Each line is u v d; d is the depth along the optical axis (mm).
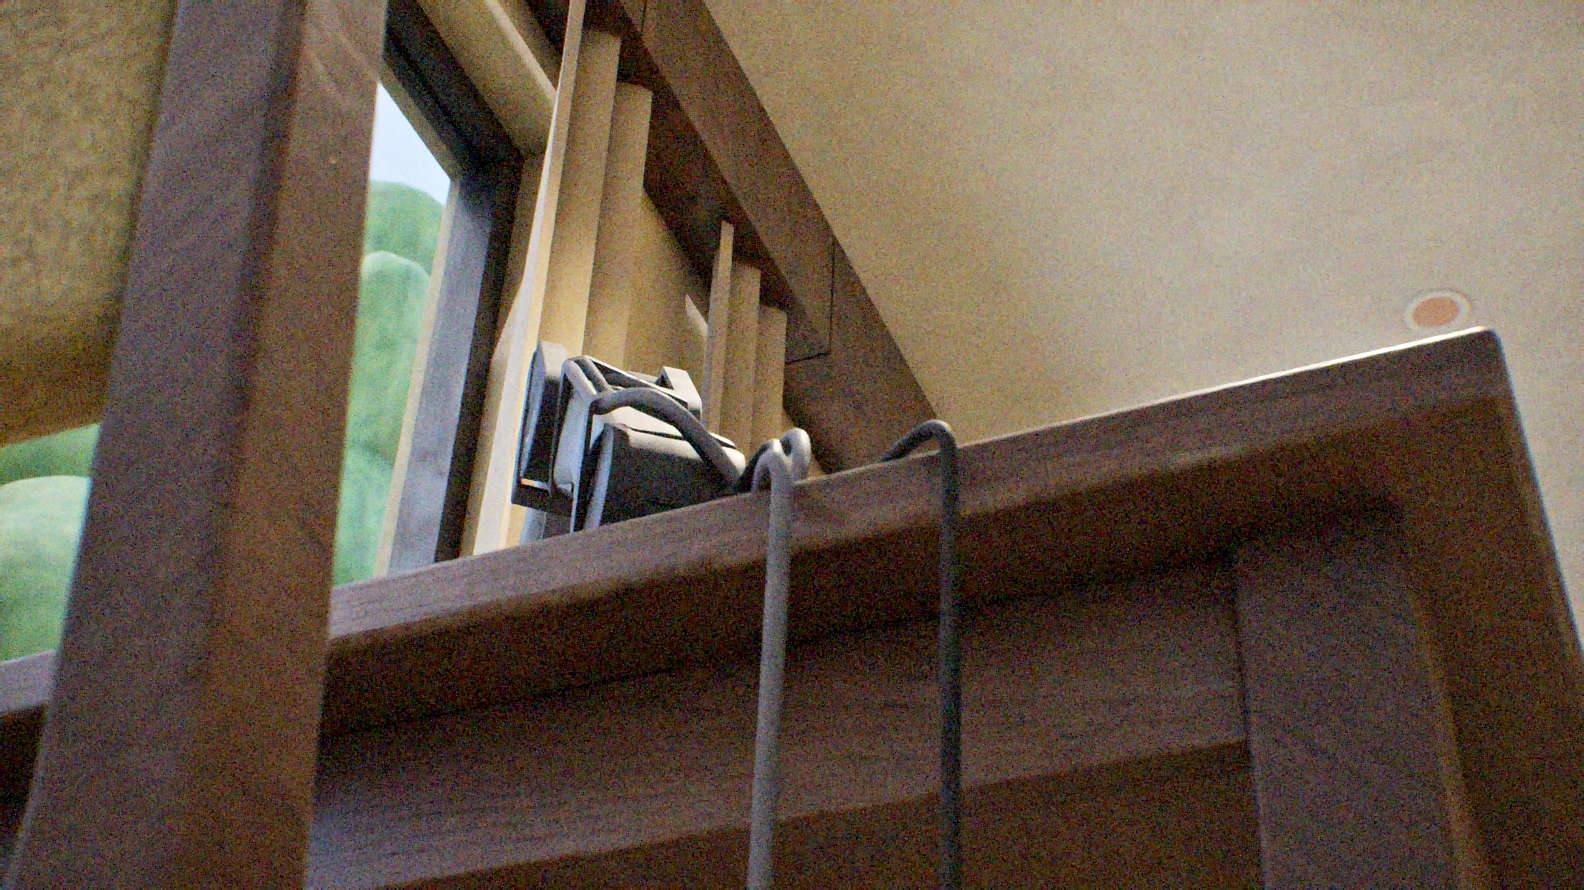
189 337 420
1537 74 3349
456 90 2796
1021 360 3889
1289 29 3306
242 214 431
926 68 3395
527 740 813
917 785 735
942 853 631
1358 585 702
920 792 733
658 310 3013
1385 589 698
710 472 954
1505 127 3432
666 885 931
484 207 2837
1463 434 689
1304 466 704
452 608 795
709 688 794
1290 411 702
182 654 382
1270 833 664
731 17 3337
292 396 425
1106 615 746
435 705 834
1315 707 683
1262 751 681
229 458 402
